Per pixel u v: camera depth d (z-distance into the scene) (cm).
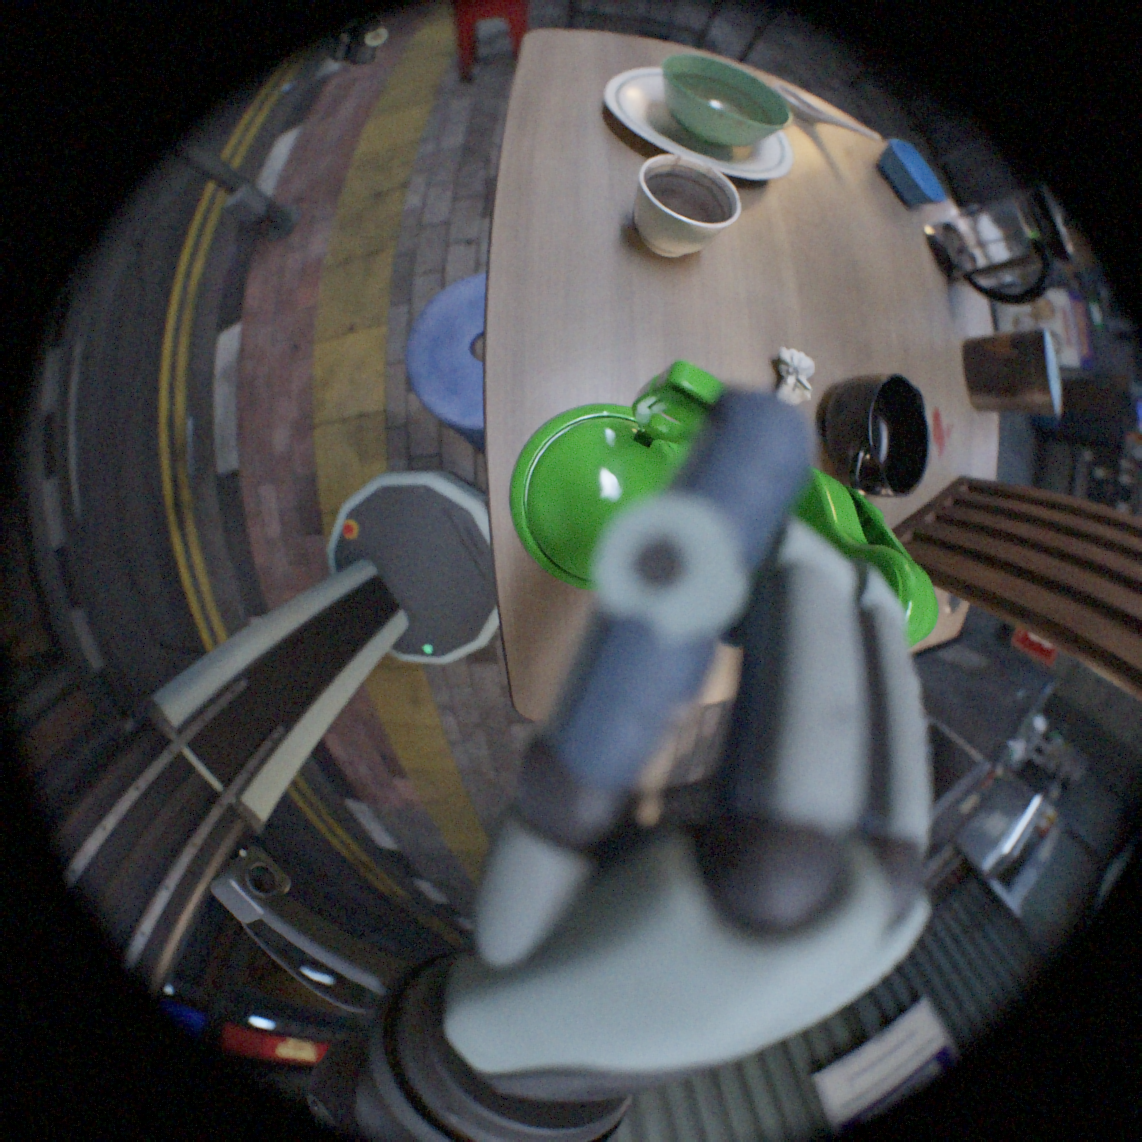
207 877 9.5
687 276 16.7
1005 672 87.6
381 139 34.7
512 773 130.3
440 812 138.4
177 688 17.2
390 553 69.4
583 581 18.9
